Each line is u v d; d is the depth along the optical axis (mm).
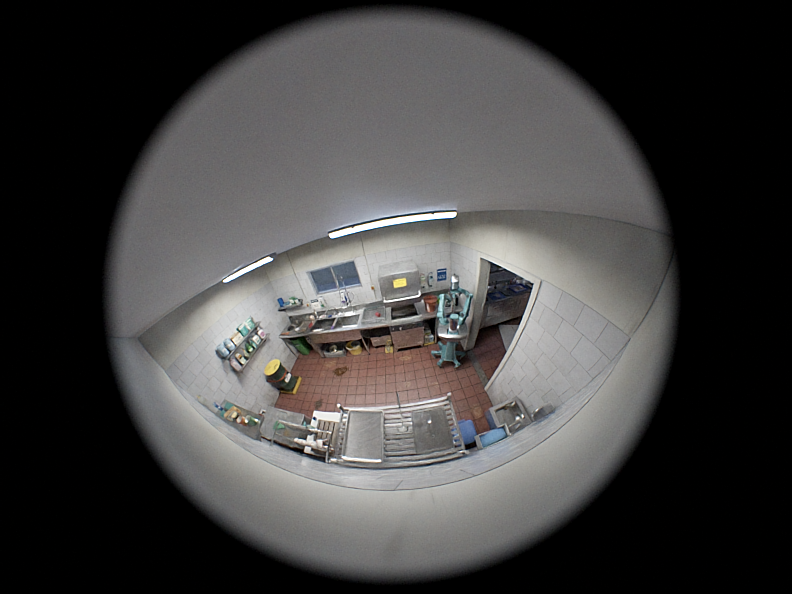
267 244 449
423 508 66
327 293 3112
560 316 643
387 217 1108
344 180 139
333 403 2106
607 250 231
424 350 2963
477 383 1988
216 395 906
